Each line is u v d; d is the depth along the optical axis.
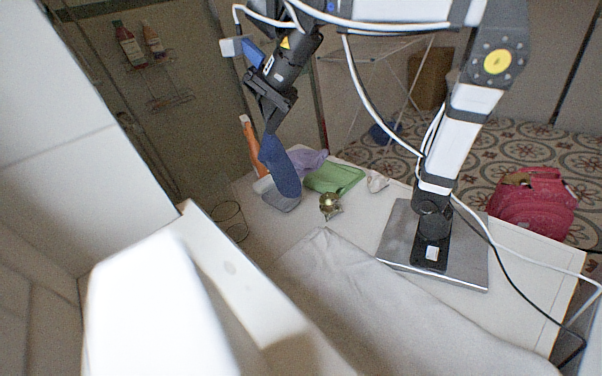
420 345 0.420
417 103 3.105
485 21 0.297
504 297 0.474
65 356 0.218
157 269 0.111
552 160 2.009
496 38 0.302
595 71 1.916
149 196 0.350
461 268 0.513
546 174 1.317
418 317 0.452
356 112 2.598
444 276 0.507
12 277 0.226
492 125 2.549
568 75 2.106
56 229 0.295
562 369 0.473
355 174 0.810
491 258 0.537
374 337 0.442
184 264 0.111
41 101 0.252
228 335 0.103
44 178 0.273
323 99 2.308
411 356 0.411
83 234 0.315
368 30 0.321
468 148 0.416
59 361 0.209
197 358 0.080
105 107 0.286
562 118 2.191
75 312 0.275
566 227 1.210
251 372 0.105
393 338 0.436
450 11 0.309
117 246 0.345
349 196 0.770
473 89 0.354
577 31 1.936
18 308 0.209
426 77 2.860
